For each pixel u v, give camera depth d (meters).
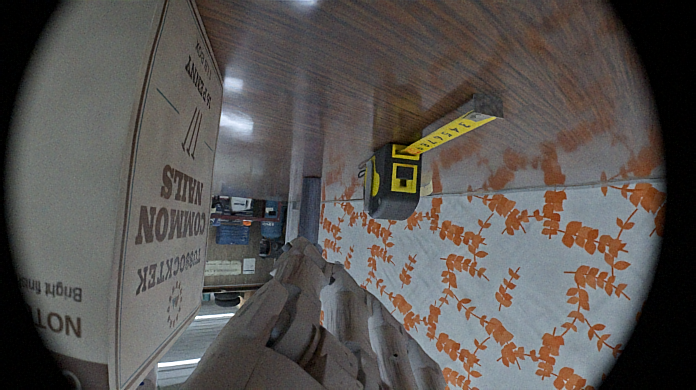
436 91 0.137
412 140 0.217
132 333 0.060
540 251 0.389
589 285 0.337
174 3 0.068
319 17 0.091
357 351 0.066
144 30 0.057
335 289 0.093
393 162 0.222
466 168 0.303
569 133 0.176
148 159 0.065
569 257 0.363
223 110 0.176
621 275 0.301
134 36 0.057
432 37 0.097
